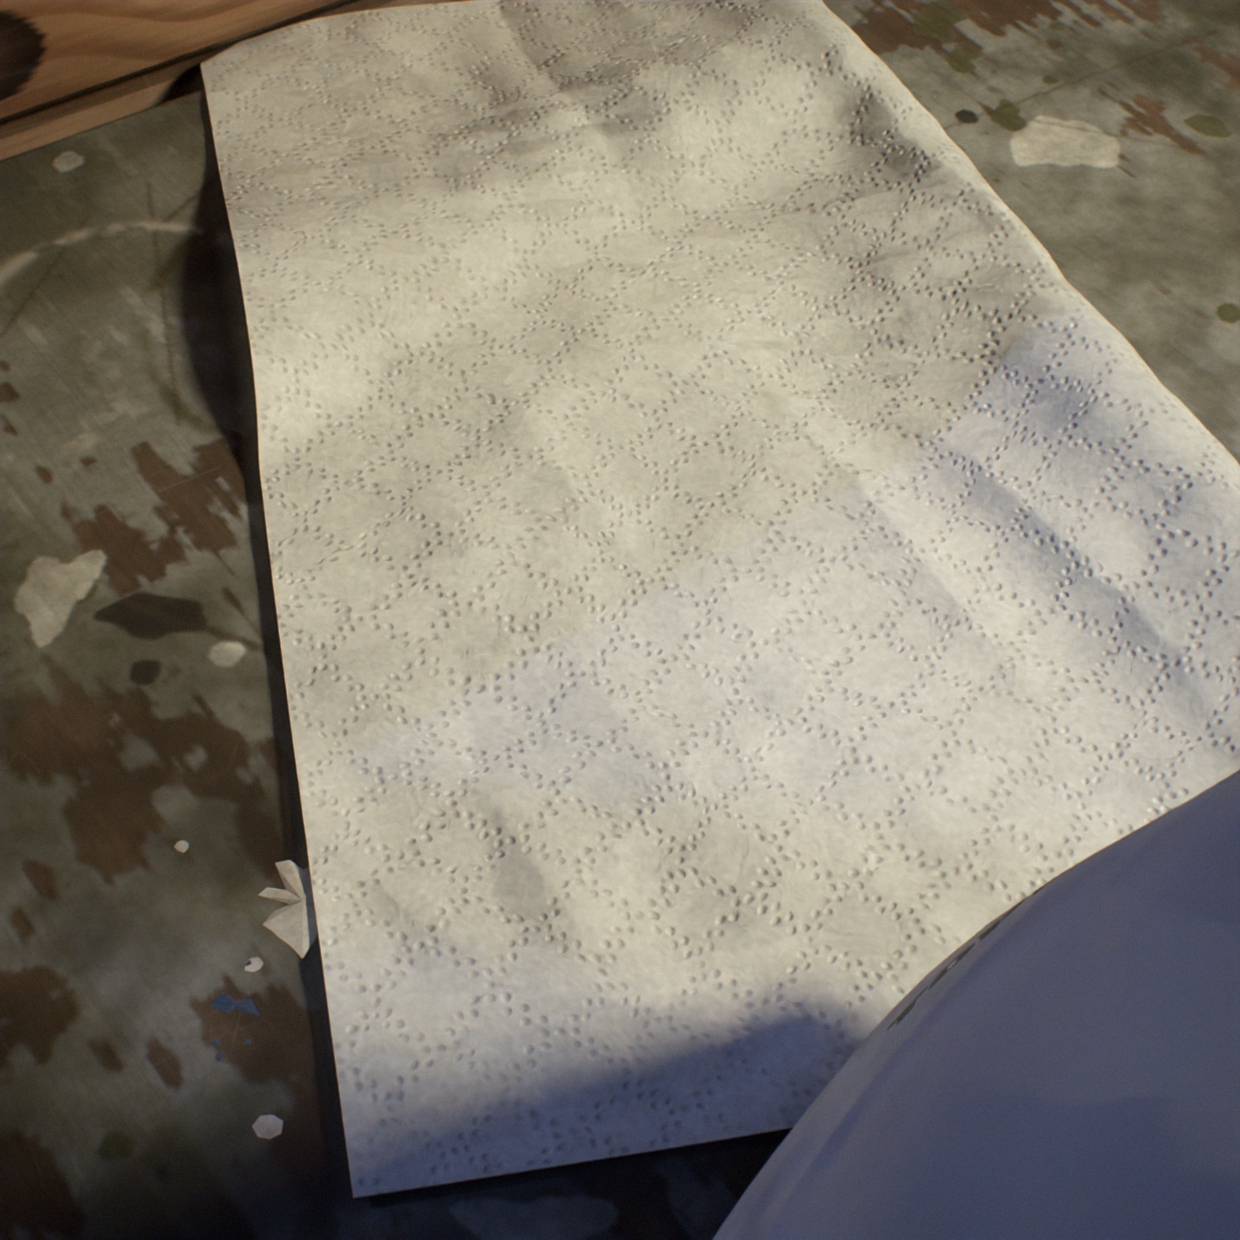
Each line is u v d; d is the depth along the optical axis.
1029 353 0.418
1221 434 0.424
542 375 0.419
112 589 0.380
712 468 0.403
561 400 0.414
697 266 0.445
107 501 0.394
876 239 0.448
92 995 0.324
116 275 0.438
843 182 0.462
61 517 0.391
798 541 0.392
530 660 0.370
